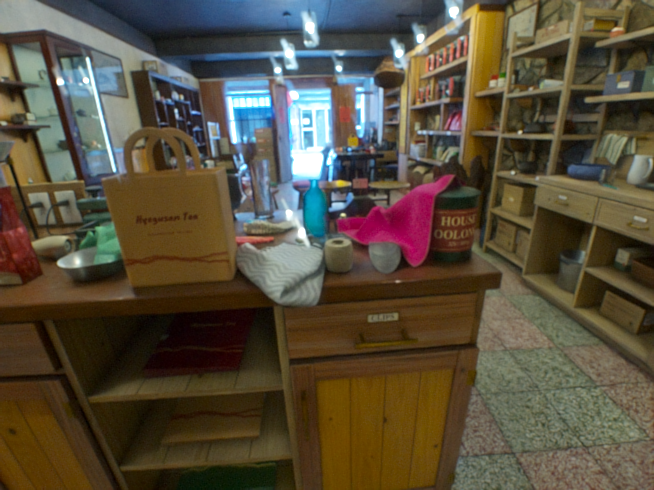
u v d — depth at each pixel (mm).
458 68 3780
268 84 7287
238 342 865
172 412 991
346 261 677
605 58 2019
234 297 631
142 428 935
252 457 844
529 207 2608
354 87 7328
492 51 3112
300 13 4178
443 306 684
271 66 6824
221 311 1019
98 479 797
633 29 1808
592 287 1893
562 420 1297
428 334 709
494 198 2880
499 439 1235
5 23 2320
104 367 799
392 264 711
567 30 2004
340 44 5221
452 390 780
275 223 1076
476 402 1414
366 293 654
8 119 2325
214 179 593
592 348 1710
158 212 602
